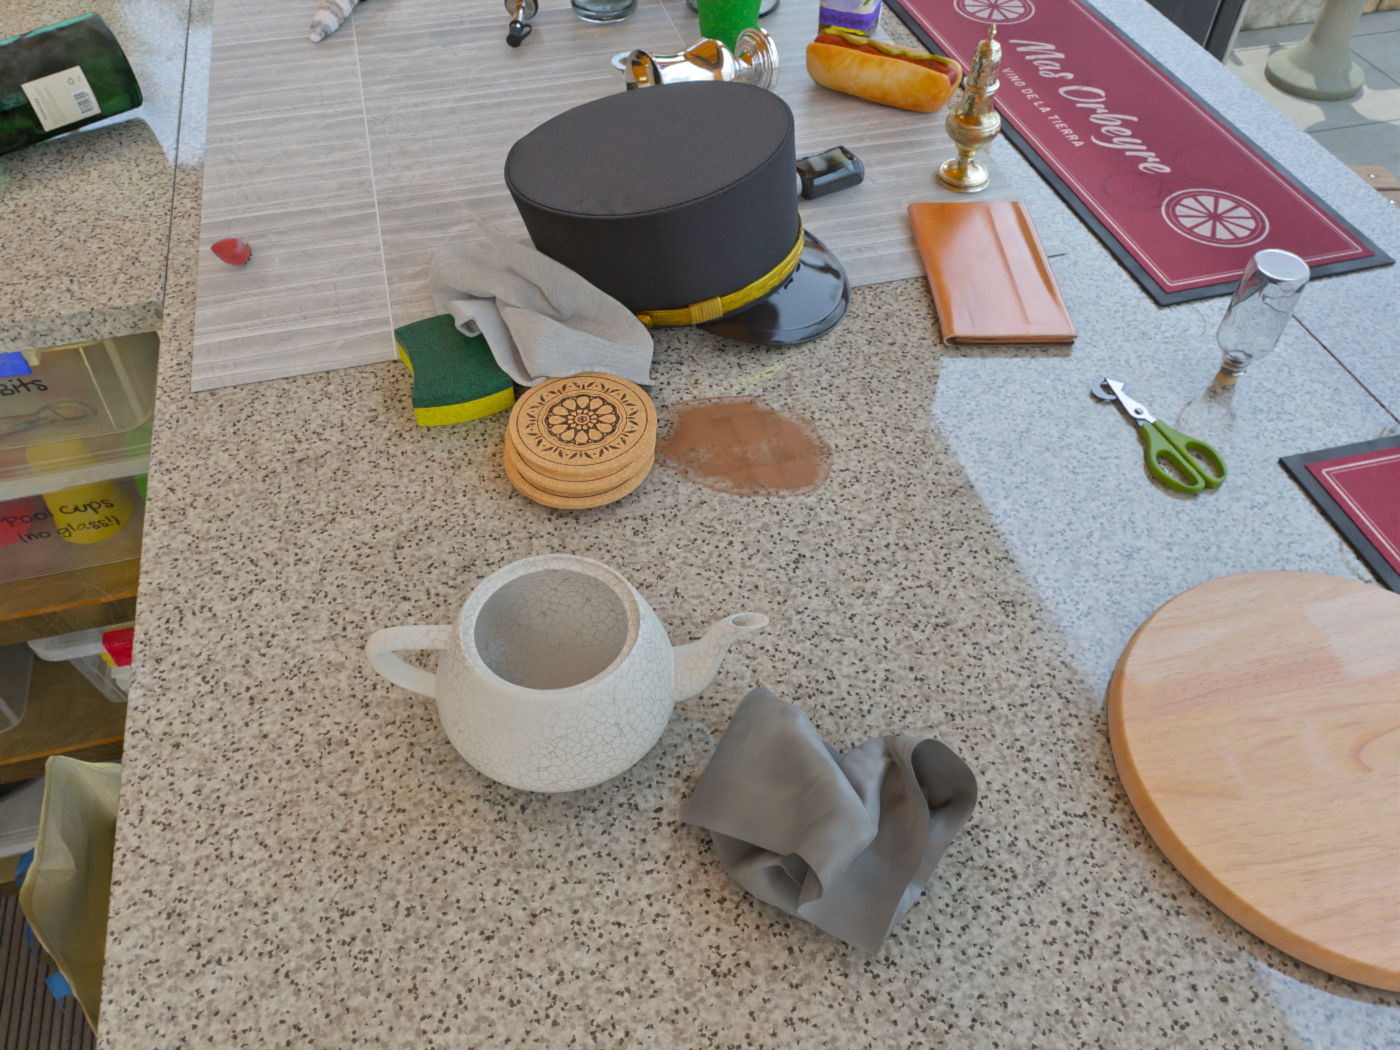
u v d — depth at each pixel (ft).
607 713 1.785
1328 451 2.495
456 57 3.744
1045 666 2.118
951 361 2.712
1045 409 2.599
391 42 3.815
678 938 1.768
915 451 2.504
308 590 2.231
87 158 3.314
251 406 2.593
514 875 1.836
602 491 2.363
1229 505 2.398
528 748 1.779
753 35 3.436
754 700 1.932
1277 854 1.801
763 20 3.941
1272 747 1.931
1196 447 2.503
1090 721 2.037
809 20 3.943
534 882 1.828
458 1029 1.675
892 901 1.711
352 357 2.706
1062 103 3.535
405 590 2.233
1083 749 1.999
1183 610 2.130
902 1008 1.698
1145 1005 1.703
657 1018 1.687
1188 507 2.394
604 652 2.104
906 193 3.202
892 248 3.020
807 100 3.560
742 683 2.089
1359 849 1.805
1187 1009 1.699
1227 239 3.038
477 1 4.033
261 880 1.828
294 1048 1.656
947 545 2.319
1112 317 2.830
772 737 1.829
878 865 1.771
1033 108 3.512
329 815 1.906
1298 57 9.832
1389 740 1.937
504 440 2.521
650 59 3.375
